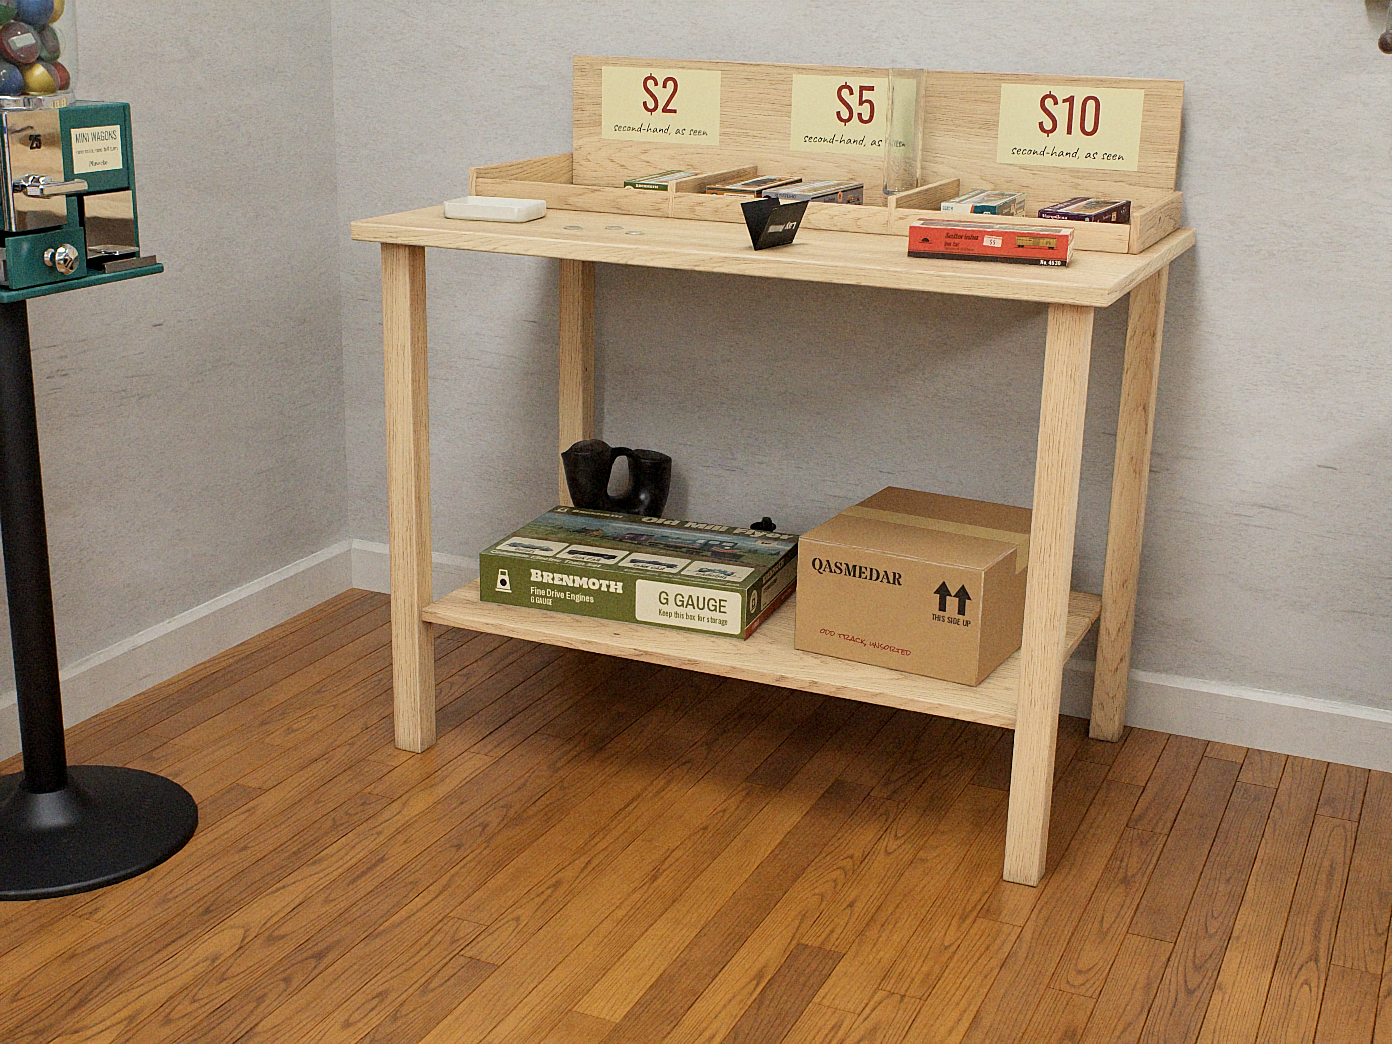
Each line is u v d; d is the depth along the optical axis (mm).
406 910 2145
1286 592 2599
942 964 2054
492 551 2542
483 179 2570
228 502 2930
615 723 2703
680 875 2246
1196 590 2652
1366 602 2556
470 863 2263
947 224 2151
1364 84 2382
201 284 2793
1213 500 2607
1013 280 2019
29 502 2170
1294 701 2627
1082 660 2749
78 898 2154
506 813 2402
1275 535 2584
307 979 1992
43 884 2157
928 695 2258
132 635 2759
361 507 3238
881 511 2477
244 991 1966
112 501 2676
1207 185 2497
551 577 2506
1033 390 2675
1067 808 2455
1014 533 2391
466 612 2516
